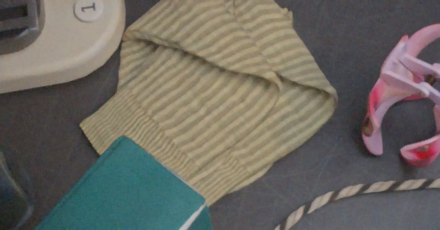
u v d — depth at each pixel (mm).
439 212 448
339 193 450
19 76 466
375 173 459
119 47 497
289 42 474
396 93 434
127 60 488
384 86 429
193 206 272
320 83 463
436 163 460
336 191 450
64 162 469
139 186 276
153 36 471
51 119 480
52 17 477
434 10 498
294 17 500
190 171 444
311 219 450
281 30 476
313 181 458
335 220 449
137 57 487
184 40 462
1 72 465
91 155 470
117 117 466
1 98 487
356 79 482
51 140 475
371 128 419
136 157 280
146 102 463
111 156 280
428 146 414
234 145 451
